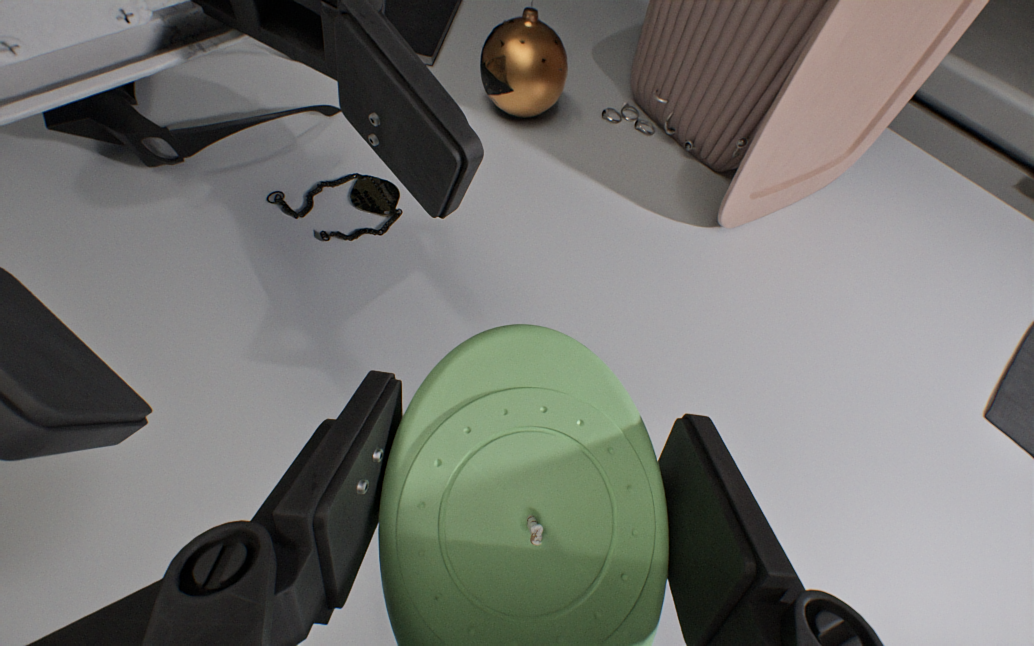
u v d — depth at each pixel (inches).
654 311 11.56
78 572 7.06
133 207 10.94
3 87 3.13
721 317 11.78
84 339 9.04
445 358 3.71
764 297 12.39
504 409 3.54
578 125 15.47
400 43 3.17
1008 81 20.64
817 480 9.71
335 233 11.25
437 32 16.67
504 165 13.78
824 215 14.76
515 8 19.43
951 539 9.43
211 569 2.13
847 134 13.31
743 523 2.71
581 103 16.22
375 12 3.13
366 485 2.94
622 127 15.79
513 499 3.35
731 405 10.40
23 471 7.68
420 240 11.70
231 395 8.87
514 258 11.83
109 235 10.42
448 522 3.27
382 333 10.09
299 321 9.95
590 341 10.78
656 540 3.45
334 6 3.34
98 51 3.38
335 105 14.14
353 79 3.51
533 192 13.31
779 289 12.64
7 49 2.90
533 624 3.16
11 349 2.17
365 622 7.25
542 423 3.54
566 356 3.78
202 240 10.72
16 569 6.97
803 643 2.19
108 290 9.68
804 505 9.37
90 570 7.10
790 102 9.61
